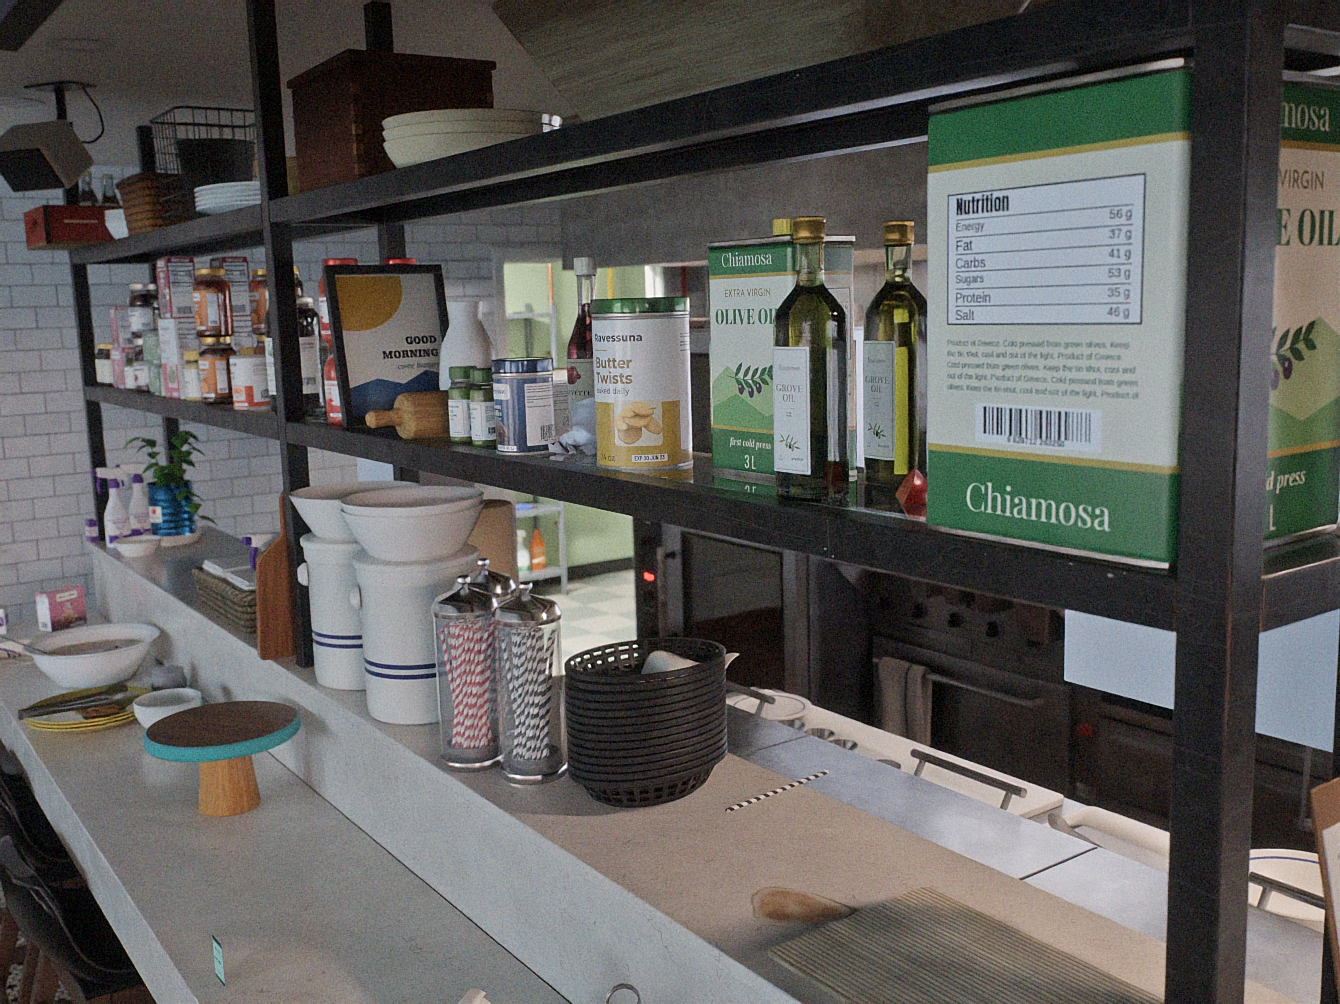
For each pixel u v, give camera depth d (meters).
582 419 1.677
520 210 5.803
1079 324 0.924
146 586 3.278
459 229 5.641
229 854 2.119
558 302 8.161
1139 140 0.869
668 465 1.513
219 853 2.124
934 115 1.017
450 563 2.038
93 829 2.240
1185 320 0.842
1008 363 0.981
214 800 2.275
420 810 1.978
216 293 2.799
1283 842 3.182
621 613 7.504
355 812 2.222
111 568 3.684
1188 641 0.866
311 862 2.079
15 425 4.704
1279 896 1.807
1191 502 0.853
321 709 2.308
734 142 1.544
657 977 1.455
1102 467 0.923
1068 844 1.760
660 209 4.239
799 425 1.219
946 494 1.049
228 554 3.584
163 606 3.214
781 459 1.244
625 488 1.423
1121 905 1.582
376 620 2.050
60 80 3.046
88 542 3.848
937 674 4.026
